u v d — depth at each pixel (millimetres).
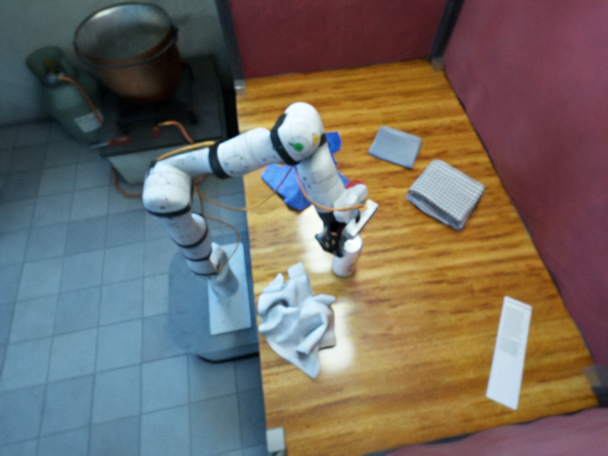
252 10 1073
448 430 757
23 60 1823
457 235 983
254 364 1489
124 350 1517
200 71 1937
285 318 817
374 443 746
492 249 962
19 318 1584
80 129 1880
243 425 1381
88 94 1778
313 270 934
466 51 1154
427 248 964
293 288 844
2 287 1654
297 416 771
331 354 832
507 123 1014
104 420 1390
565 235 857
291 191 1011
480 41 1072
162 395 1433
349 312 880
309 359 822
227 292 1270
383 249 963
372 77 1296
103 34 1570
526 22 880
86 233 1791
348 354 832
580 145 778
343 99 1241
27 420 1390
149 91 1528
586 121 752
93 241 1769
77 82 1740
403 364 821
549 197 893
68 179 1953
